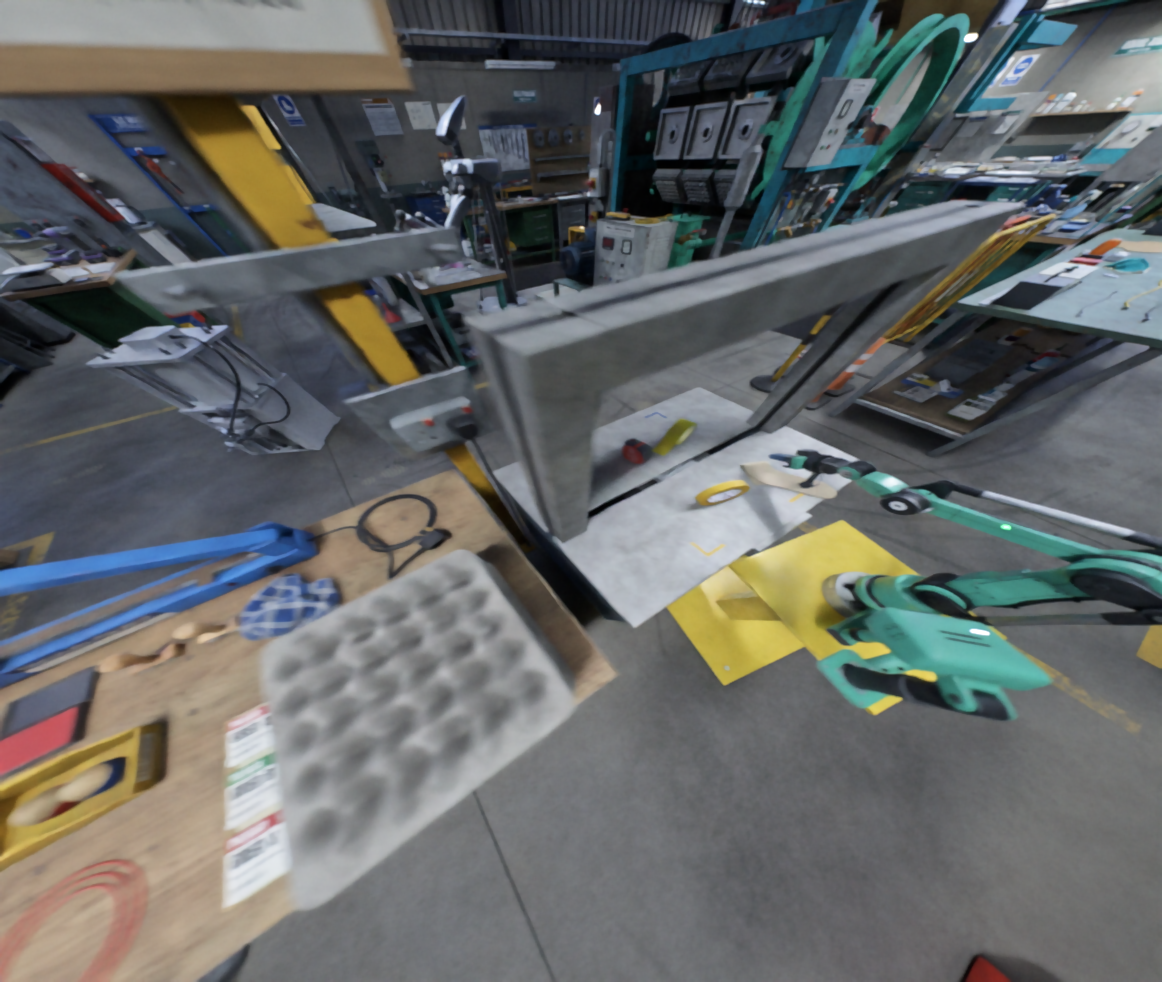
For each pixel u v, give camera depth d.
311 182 4.587
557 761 0.951
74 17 0.169
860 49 2.094
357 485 1.783
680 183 2.966
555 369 0.208
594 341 0.205
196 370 1.382
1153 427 1.814
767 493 0.731
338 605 0.546
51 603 1.376
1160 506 1.458
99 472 1.960
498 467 1.831
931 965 0.695
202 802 0.388
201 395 1.553
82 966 0.312
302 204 0.270
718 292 0.234
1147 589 0.313
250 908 0.331
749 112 2.278
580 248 2.789
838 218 3.165
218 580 0.538
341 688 0.346
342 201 4.900
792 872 0.790
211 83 0.203
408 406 0.488
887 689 0.315
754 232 2.553
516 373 0.209
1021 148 4.873
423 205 5.079
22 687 0.484
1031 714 0.976
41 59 0.174
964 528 1.426
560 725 1.010
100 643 0.507
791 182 2.210
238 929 0.322
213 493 1.791
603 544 0.659
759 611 0.979
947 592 0.487
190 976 0.305
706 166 3.273
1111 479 1.576
